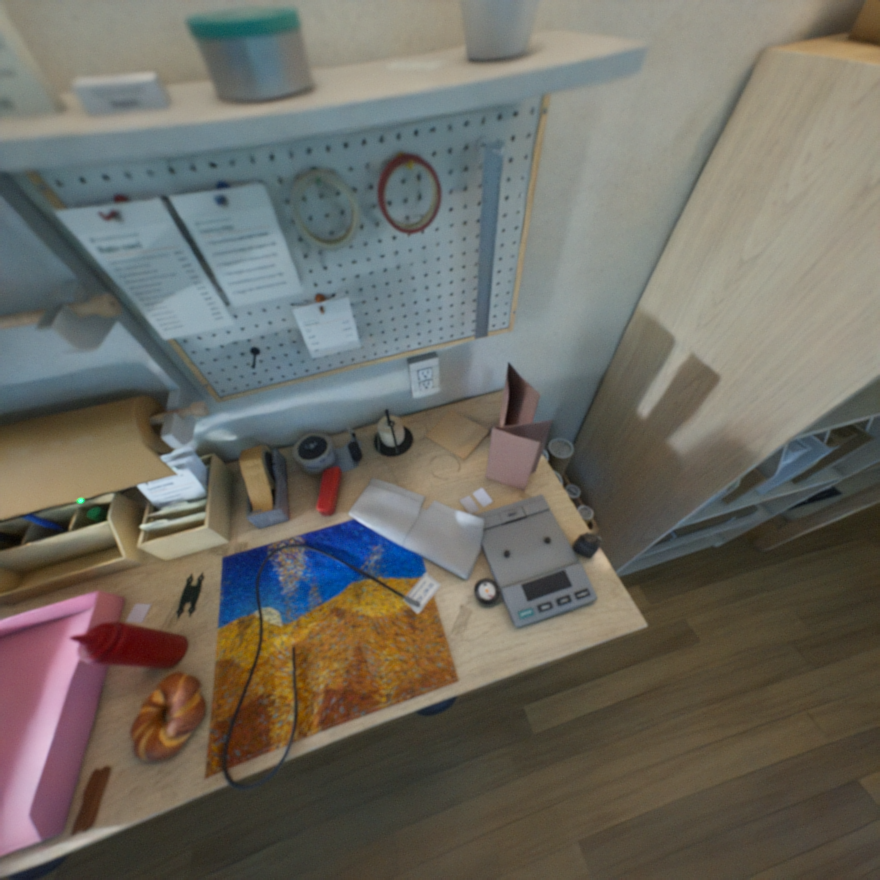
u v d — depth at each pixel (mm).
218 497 800
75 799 563
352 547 764
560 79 374
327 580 726
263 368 724
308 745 573
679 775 1177
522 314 835
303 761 1252
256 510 766
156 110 352
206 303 555
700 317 757
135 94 343
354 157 504
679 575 1530
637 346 943
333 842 1138
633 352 962
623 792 1160
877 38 527
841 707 1261
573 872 1075
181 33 407
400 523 774
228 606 708
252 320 641
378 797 1186
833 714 1251
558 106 549
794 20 563
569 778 1184
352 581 721
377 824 1152
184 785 559
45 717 621
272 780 1230
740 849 1088
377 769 1225
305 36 430
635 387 990
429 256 643
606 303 884
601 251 764
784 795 1147
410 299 699
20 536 775
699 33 539
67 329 458
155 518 761
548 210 663
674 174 683
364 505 811
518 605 651
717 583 1503
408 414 996
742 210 640
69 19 385
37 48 393
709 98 606
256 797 1210
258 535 797
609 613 656
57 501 653
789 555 1555
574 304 857
